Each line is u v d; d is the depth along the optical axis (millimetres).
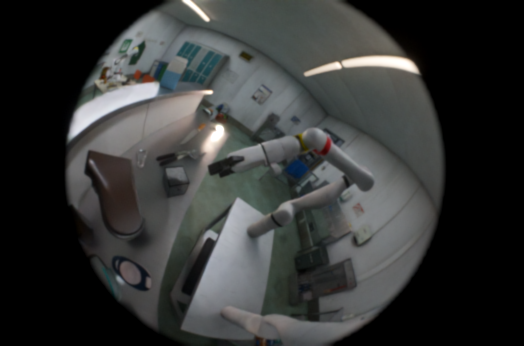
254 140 4288
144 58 1431
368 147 1854
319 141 328
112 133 178
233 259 503
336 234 1612
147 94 262
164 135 502
